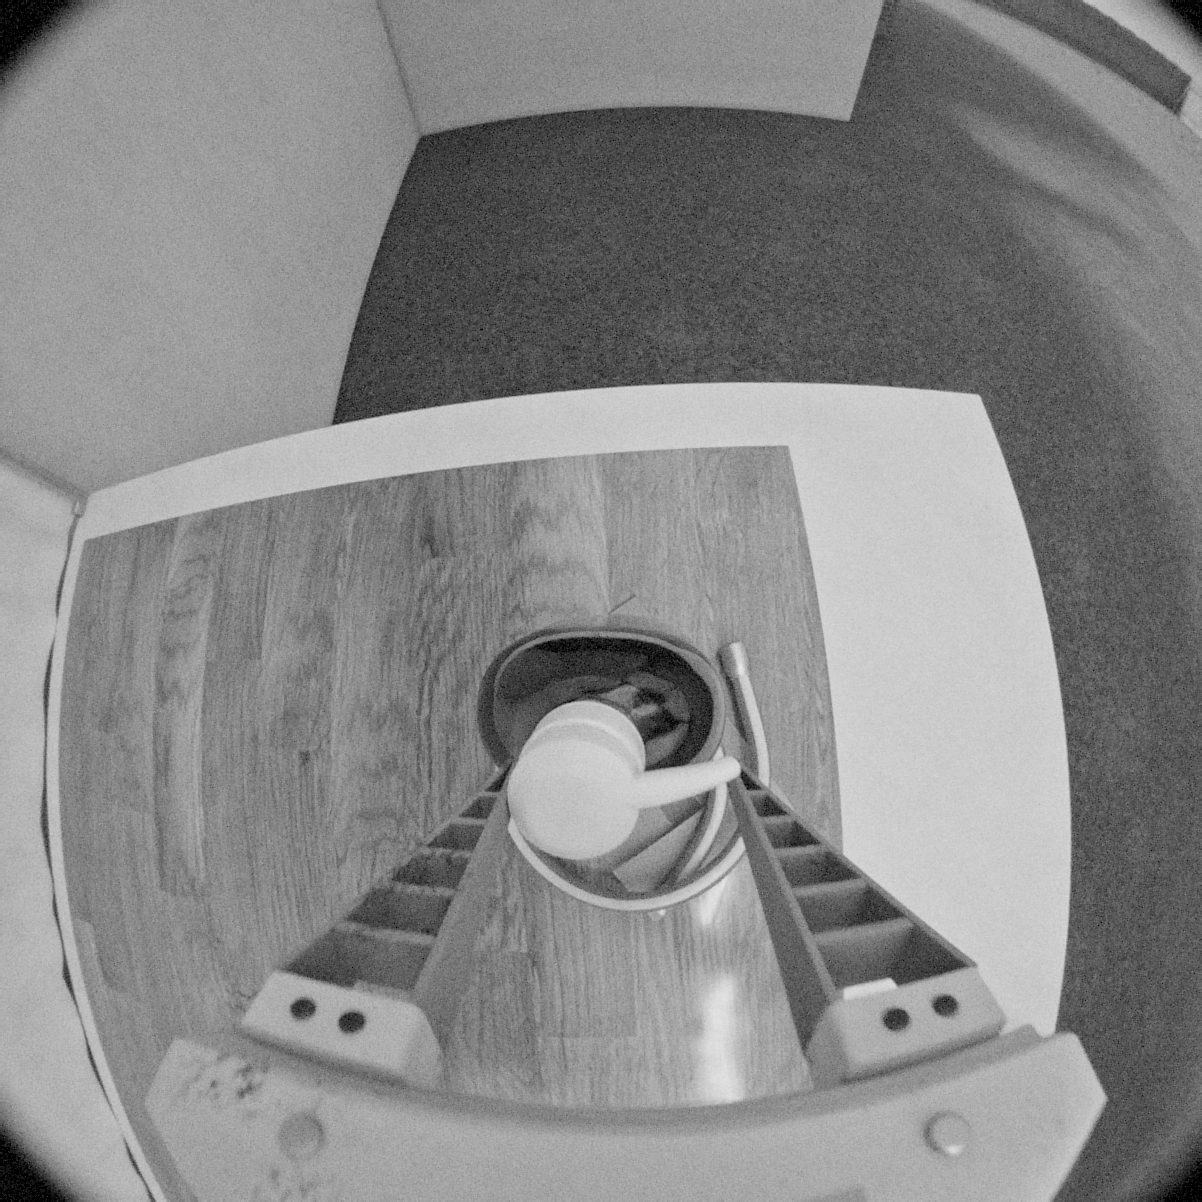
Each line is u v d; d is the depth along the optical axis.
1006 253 1.697
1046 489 1.363
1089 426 1.432
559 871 0.365
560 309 1.580
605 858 0.386
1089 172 2.131
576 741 0.125
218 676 0.434
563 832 0.120
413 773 0.407
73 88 0.257
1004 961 0.335
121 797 0.399
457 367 1.530
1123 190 2.119
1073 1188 0.599
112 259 0.534
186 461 0.847
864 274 1.615
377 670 0.431
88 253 0.472
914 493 0.460
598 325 1.553
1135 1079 0.740
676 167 1.824
